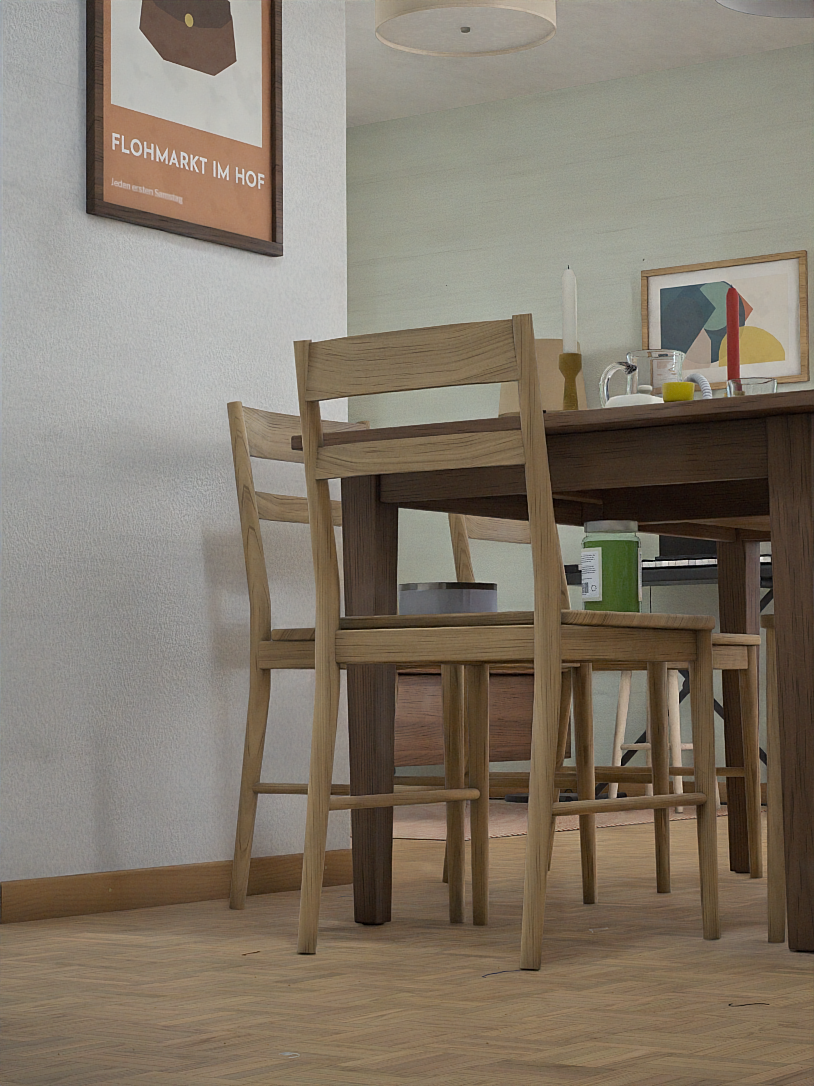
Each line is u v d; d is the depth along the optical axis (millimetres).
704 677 3369
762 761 7303
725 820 6533
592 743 3958
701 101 7818
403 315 8484
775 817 3313
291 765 4300
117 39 3985
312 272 4416
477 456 3096
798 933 3182
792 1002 2674
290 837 4288
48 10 3869
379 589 3619
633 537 7888
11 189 3781
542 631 3063
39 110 3841
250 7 4281
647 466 3351
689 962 3080
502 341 3071
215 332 4179
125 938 3444
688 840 5651
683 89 7860
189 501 4101
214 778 4123
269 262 4312
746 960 3098
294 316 4366
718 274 7736
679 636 3333
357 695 3622
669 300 7838
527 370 3052
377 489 3622
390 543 3646
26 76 3820
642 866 4806
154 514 4025
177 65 4108
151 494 4021
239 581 4202
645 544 7860
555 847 5427
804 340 7533
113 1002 2720
